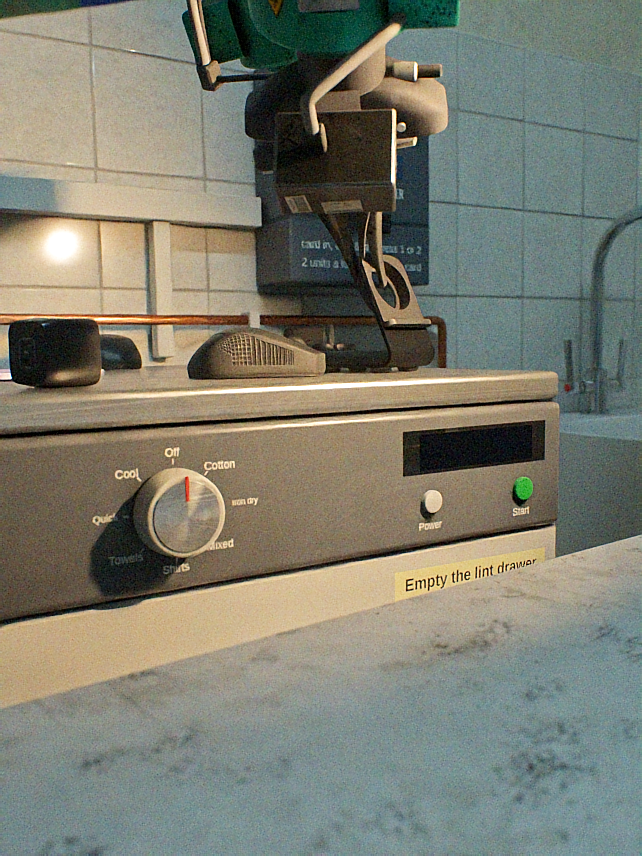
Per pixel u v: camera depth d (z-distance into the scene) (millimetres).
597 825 221
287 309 1236
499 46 1407
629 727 277
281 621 543
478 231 1417
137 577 484
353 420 556
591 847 212
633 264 1633
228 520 512
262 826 223
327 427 545
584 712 289
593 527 1194
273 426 524
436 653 346
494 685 313
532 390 643
